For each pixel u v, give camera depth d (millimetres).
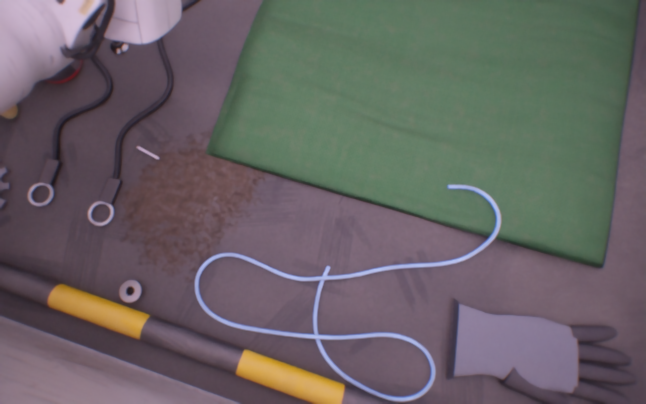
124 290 535
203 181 582
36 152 602
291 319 532
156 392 460
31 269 559
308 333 527
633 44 602
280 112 580
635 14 609
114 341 532
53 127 611
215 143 592
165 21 433
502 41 614
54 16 356
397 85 605
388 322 527
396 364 514
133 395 425
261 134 581
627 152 573
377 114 589
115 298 546
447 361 513
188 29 645
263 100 585
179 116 609
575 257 524
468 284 535
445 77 608
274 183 578
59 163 589
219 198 575
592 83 570
